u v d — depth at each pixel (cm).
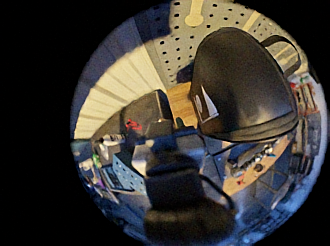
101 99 15.5
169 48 13.1
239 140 10.7
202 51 9.9
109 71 9.4
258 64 5.8
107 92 15.5
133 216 80.0
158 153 8.0
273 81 5.5
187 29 8.3
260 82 6.2
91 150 22.1
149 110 33.9
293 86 61.4
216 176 36.6
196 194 5.3
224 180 37.1
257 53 5.4
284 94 5.1
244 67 6.7
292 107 5.1
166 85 30.5
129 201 92.7
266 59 5.1
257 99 6.9
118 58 8.1
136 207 94.0
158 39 8.8
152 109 34.2
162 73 22.1
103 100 17.1
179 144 9.3
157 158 6.6
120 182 27.4
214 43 7.7
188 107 36.4
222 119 11.9
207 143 36.8
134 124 32.5
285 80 5.0
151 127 8.5
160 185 5.2
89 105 9.7
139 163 6.8
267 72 5.5
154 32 6.2
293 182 111.6
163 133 7.6
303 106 94.8
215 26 7.9
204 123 24.4
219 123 13.2
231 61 7.4
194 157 8.9
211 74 10.4
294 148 138.0
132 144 31.8
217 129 15.0
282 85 5.0
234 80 8.0
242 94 7.9
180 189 5.4
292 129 5.3
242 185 38.5
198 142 9.6
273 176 151.5
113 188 24.0
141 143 9.1
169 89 35.6
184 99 36.3
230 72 8.0
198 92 18.8
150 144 7.1
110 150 28.6
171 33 8.4
